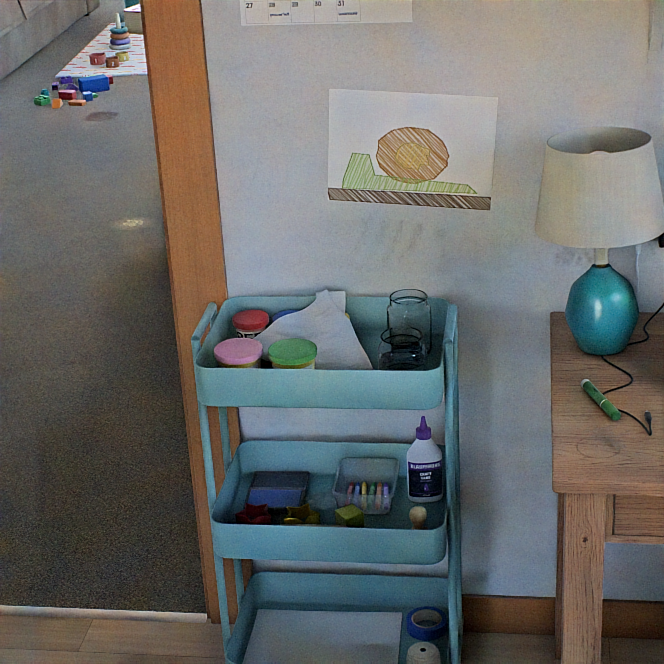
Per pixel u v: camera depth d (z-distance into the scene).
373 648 2.742
